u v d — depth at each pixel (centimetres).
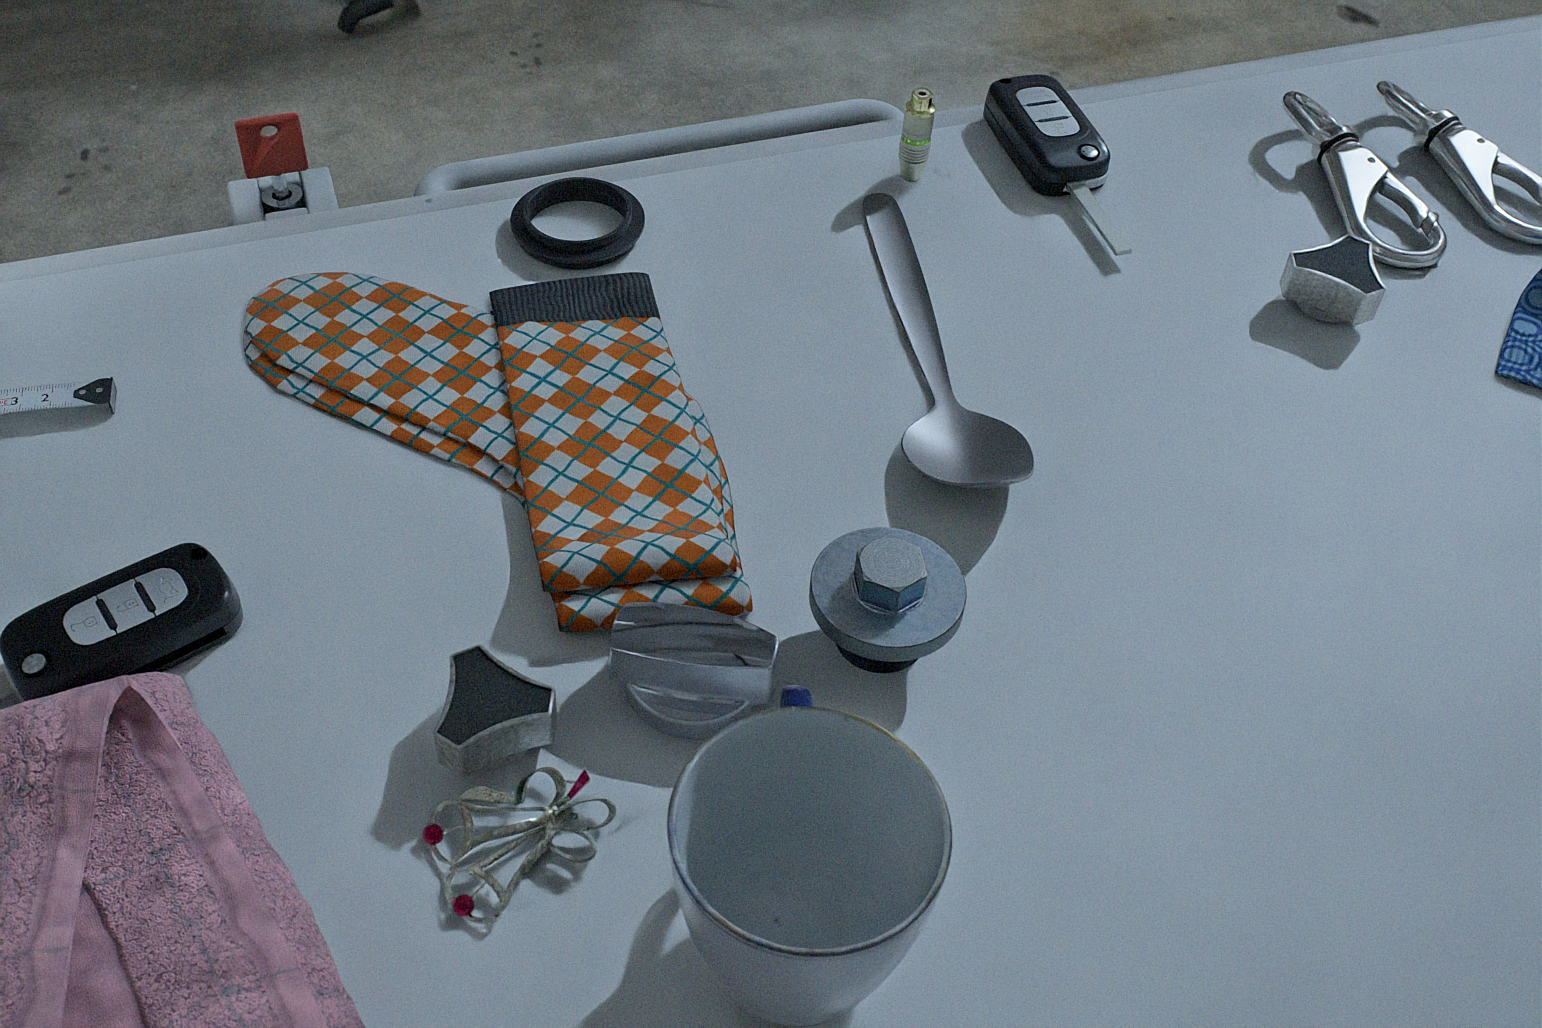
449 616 49.4
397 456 54.1
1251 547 51.9
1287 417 56.1
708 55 231.4
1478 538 52.3
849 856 41.8
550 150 69.2
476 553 51.2
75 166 210.4
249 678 47.7
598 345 56.8
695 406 55.2
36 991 37.6
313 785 45.2
